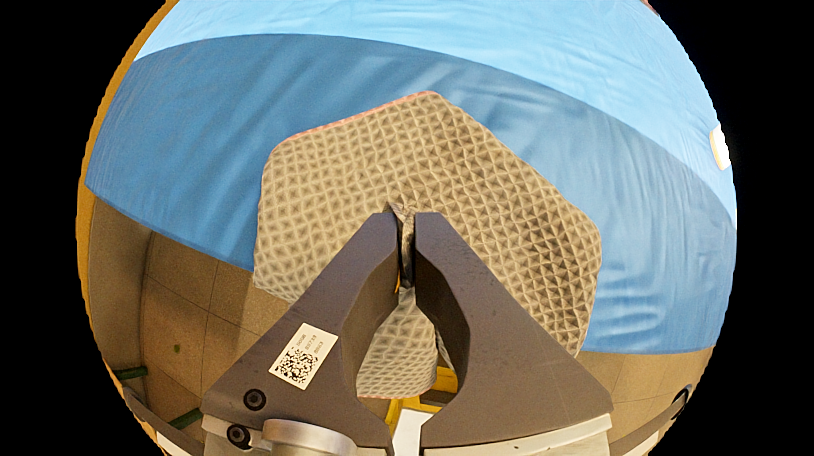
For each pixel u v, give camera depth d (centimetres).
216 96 19.3
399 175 17.5
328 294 7.8
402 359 15.0
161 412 84.2
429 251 9.2
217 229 17.7
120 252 77.6
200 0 22.2
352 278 8.3
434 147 17.6
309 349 6.3
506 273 17.2
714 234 18.1
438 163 17.5
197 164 18.4
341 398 5.4
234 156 18.5
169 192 18.1
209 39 20.5
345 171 17.8
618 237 17.9
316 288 7.9
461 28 20.3
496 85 19.5
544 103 19.4
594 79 20.0
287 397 5.3
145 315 92.3
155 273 95.5
